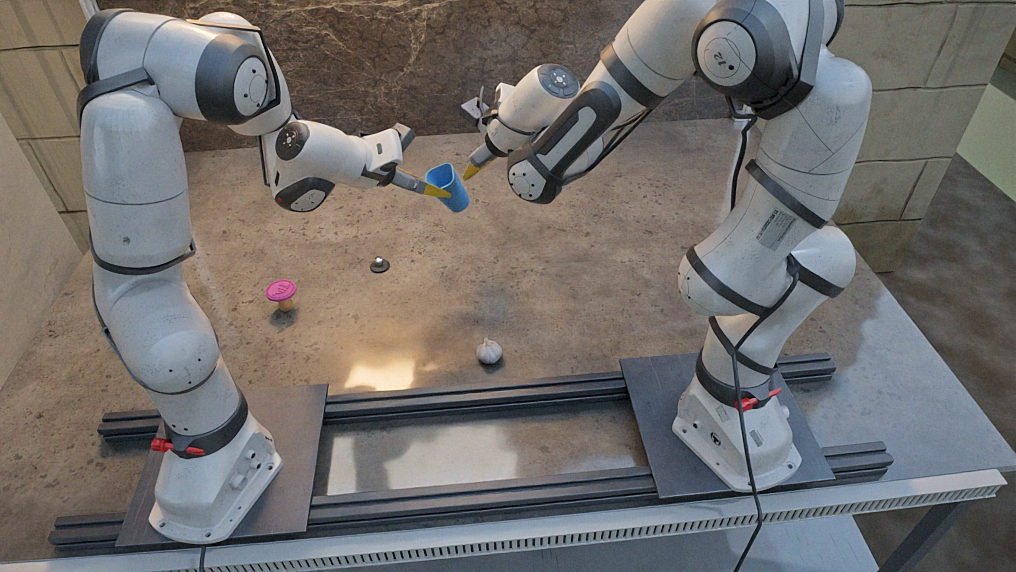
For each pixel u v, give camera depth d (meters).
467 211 1.662
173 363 0.748
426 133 1.968
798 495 1.039
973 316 2.454
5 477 1.083
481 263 1.501
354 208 1.682
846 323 1.330
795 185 0.731
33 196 1.992
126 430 1.117
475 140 1.945
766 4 0.635
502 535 0.999
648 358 1.207
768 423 0.986
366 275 1.476
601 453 1.105
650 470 1.032
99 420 1.174
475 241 1.565
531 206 1.674
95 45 0.698
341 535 0.999
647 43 0.777
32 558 0.972
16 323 1.878
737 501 1.034
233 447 0.963
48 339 1.336
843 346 1.281
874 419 1.145
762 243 0.789
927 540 1.267
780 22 0.633
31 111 1.871
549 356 1.277
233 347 1.310
